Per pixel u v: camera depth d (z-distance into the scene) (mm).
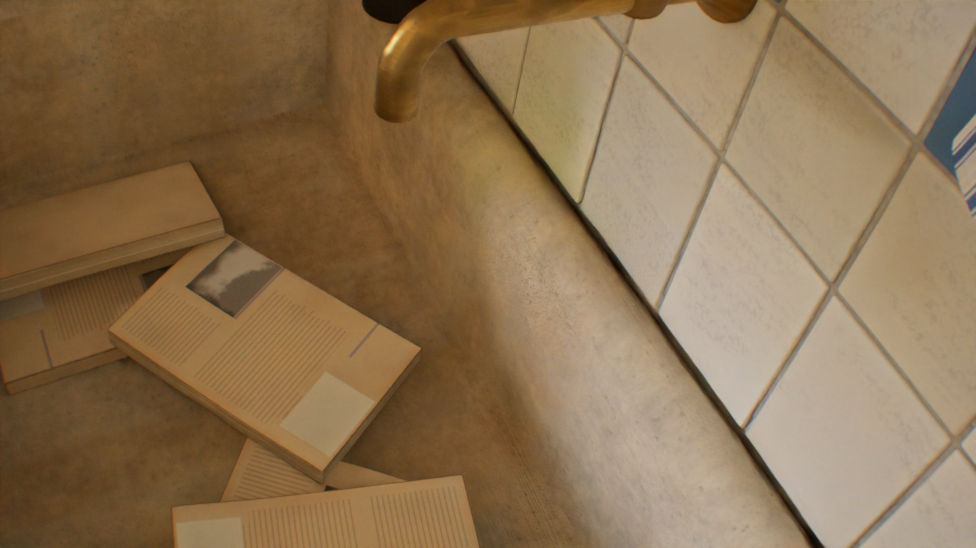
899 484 470
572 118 667
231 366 748
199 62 905
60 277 758
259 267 813
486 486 758
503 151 726
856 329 473
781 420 549
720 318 578
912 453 457
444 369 824
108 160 928
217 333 765
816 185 471
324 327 786
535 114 712
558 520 746
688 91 544
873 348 465
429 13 412
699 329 601
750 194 523
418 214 861
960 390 418
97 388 764
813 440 527
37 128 863
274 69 956
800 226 491
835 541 530
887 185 428
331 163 965
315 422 729
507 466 772
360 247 899
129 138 928
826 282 487
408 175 858
